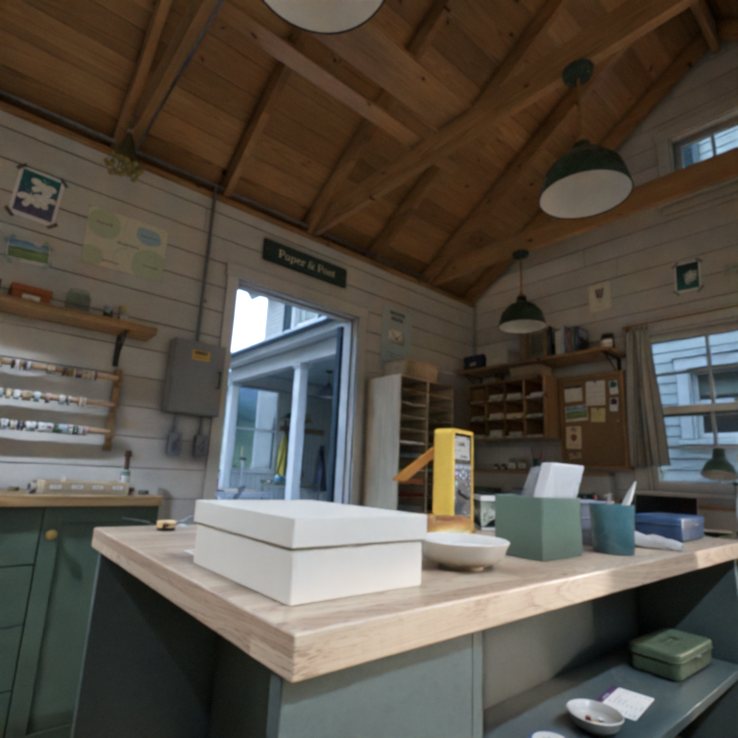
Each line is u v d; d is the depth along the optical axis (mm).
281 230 2914
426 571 608
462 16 2508
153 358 2325
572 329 3235
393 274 3519
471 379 3977
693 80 3062
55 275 2098
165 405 2272
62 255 2125
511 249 3233
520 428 3546
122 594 841
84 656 797
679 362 4528
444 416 3297
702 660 1084
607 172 1712
